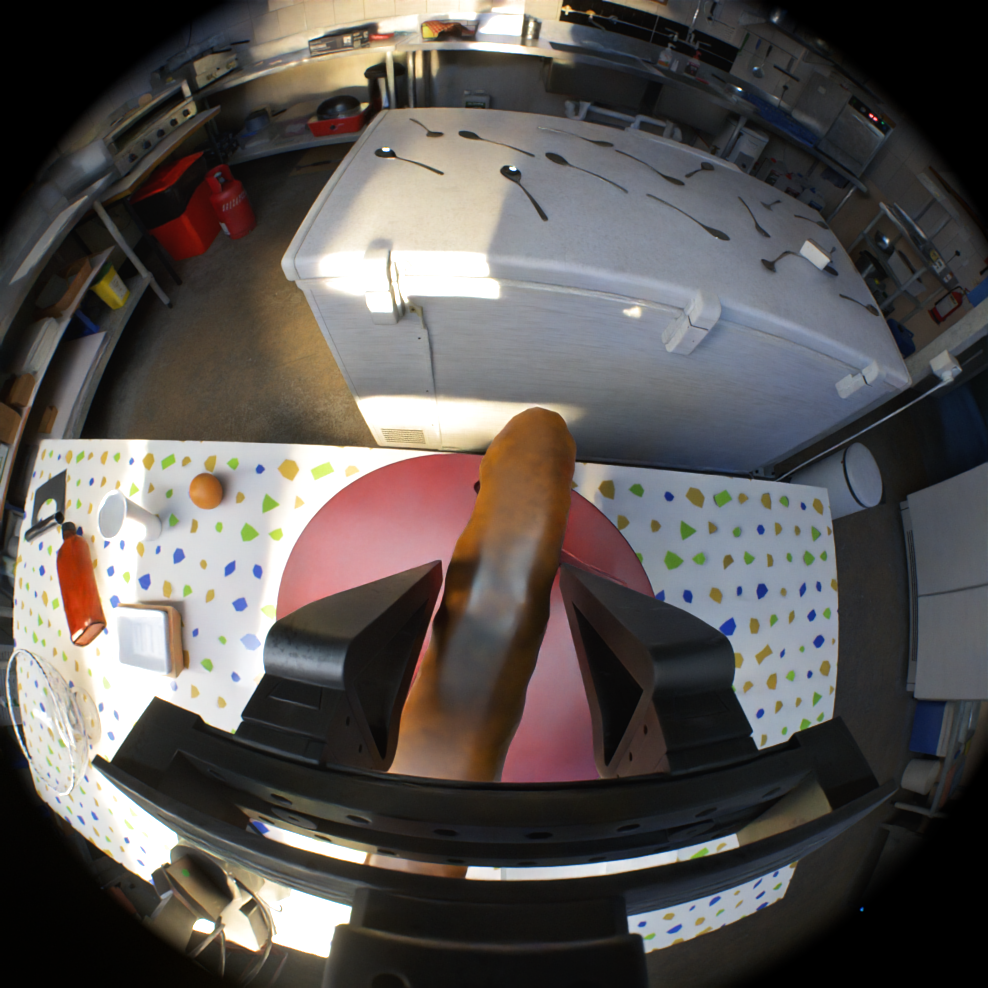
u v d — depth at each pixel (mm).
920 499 1271
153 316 1472
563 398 960
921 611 1163
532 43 1175
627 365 799
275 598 427
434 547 219
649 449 1243
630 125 1962
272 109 1664
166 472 457
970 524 896
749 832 52
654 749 58
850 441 1587
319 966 637
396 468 224
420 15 1111
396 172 594
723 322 613
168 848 273
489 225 550
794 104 1257
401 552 221
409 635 113
